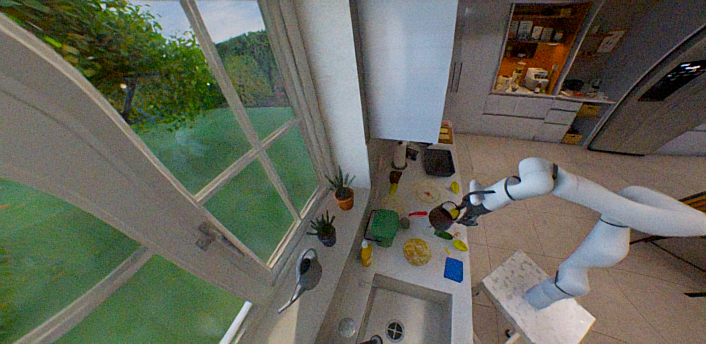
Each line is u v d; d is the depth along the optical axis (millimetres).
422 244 957
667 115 1931
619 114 2104
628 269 1300
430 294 871
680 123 1940
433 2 515
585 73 2450
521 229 1809
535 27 2235
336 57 662
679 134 2004
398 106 788
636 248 1410
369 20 610
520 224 1856
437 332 826
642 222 319
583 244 482
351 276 907
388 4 560
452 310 729
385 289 1027
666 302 1132
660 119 1973
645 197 332
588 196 353
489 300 1372
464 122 3265
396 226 935
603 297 1192
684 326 1050
